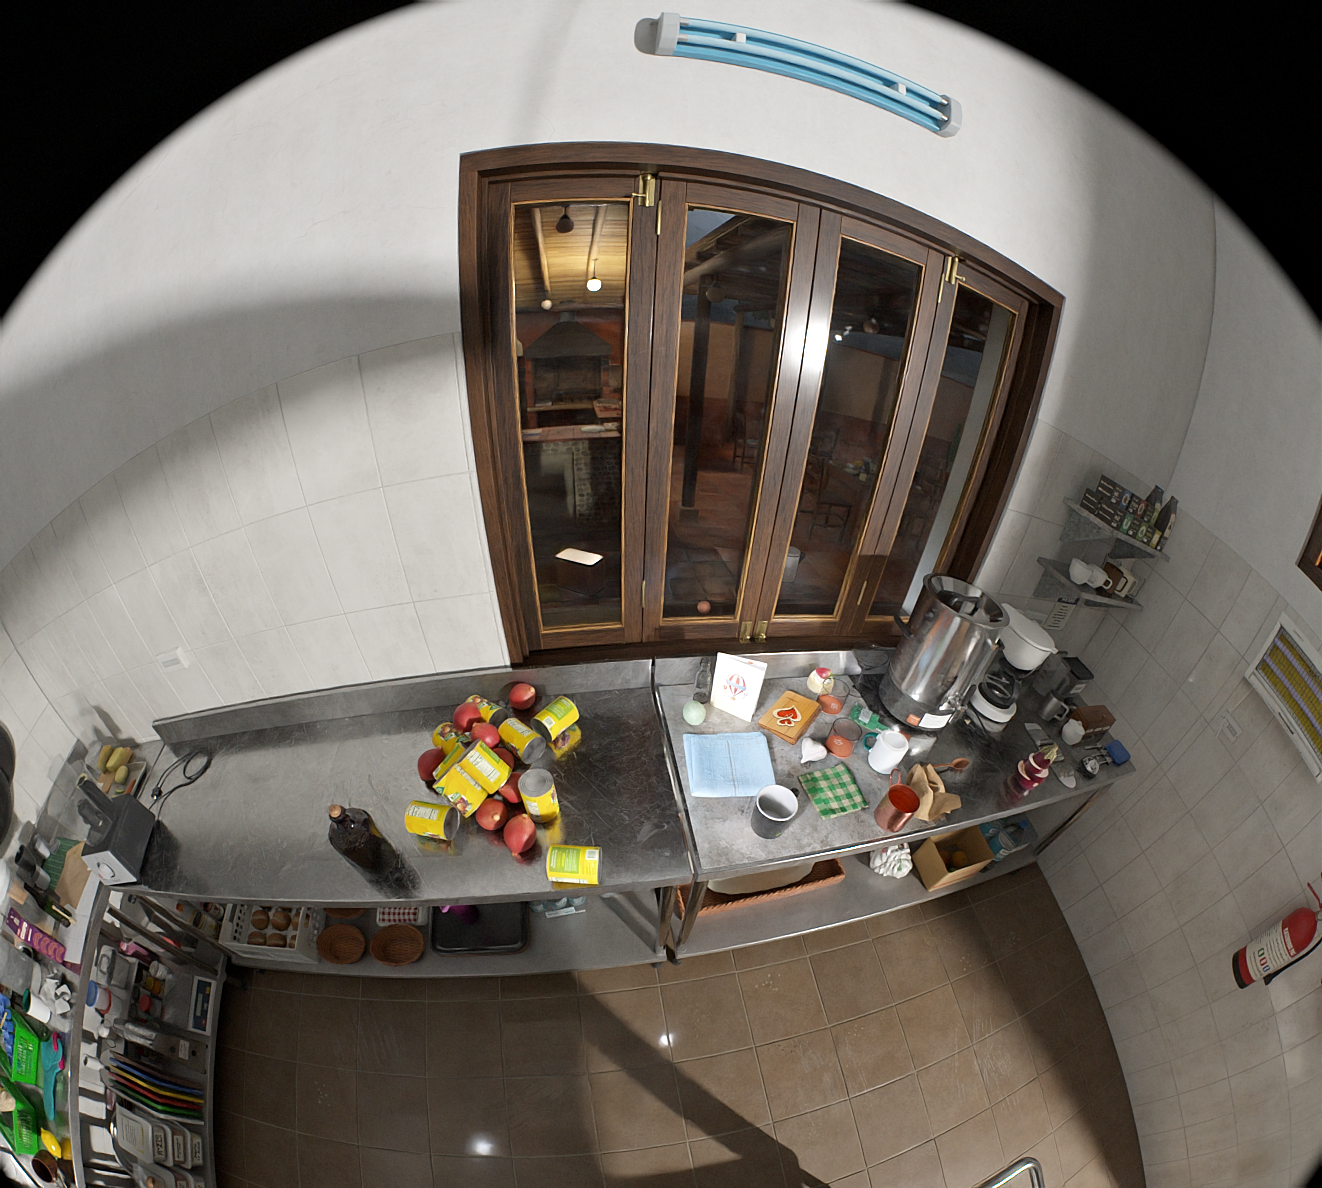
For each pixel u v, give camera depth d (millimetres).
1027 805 1086
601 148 340
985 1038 1370
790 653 1309
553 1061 1362
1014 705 1315
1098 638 1470
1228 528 675
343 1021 1335
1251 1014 510
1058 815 1795
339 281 428
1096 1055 1196
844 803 1068
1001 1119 1117
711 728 1220
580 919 1546
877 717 1282
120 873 679
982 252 469
